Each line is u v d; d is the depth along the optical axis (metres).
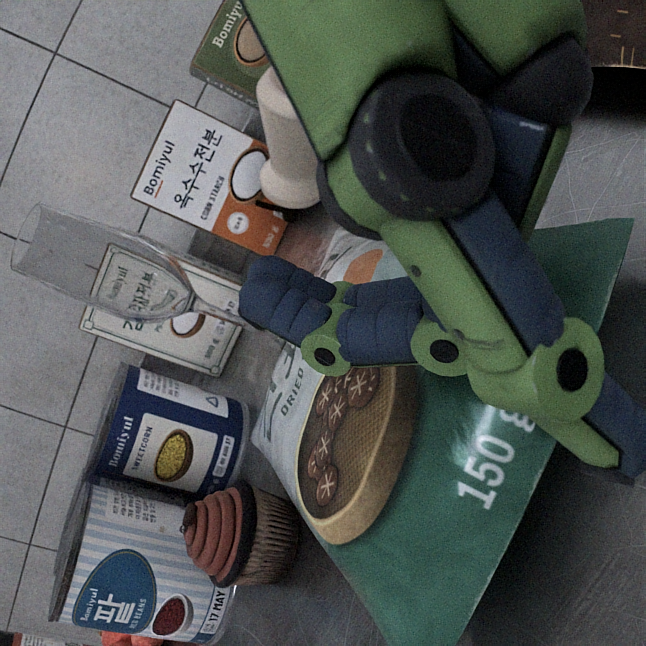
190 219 0.483
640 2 0.133
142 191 0.460
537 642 0.119
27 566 0.697
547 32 0.058
